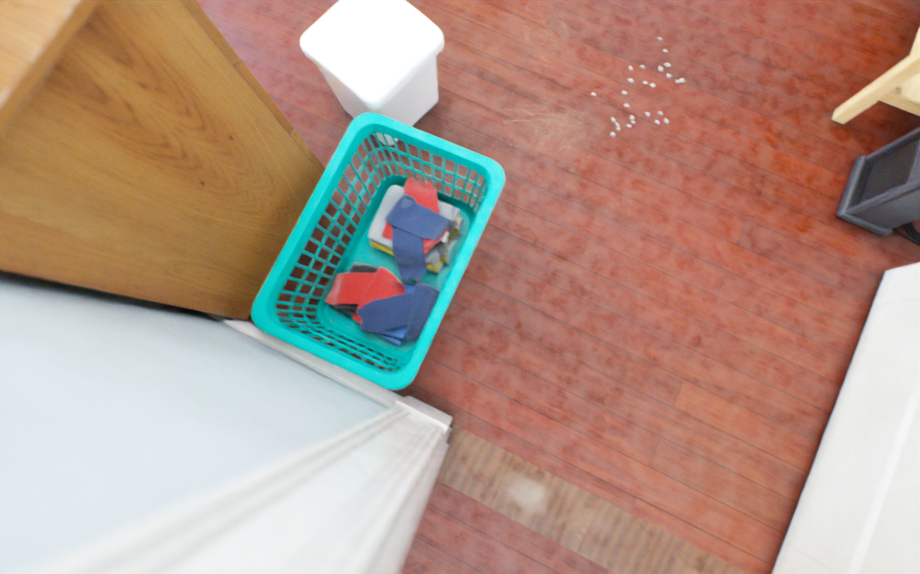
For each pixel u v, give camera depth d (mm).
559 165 1366
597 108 1400
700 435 1213
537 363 1255
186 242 866
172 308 985
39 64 510
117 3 571
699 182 1350
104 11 561
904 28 1440
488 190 1100
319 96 1420
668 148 1372
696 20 1455
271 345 1104
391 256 1315
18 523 234
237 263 1047
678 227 1324
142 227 757
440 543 1171
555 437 1217
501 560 1161
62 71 548
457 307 1288
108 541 221
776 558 1154
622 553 1157
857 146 1366
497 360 1258
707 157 1365
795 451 1203
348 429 628
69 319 586
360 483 469
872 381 1138
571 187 1352
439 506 1188
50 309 589
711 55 1430
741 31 1445
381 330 1228
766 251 1307
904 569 865
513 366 1254
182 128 743
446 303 1028
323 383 978
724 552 1158
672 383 1240
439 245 1254
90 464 311
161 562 229
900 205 1174
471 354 1262
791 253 1305
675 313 1276
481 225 1062
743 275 1295
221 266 998
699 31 1447
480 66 1433
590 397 1236
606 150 1373
